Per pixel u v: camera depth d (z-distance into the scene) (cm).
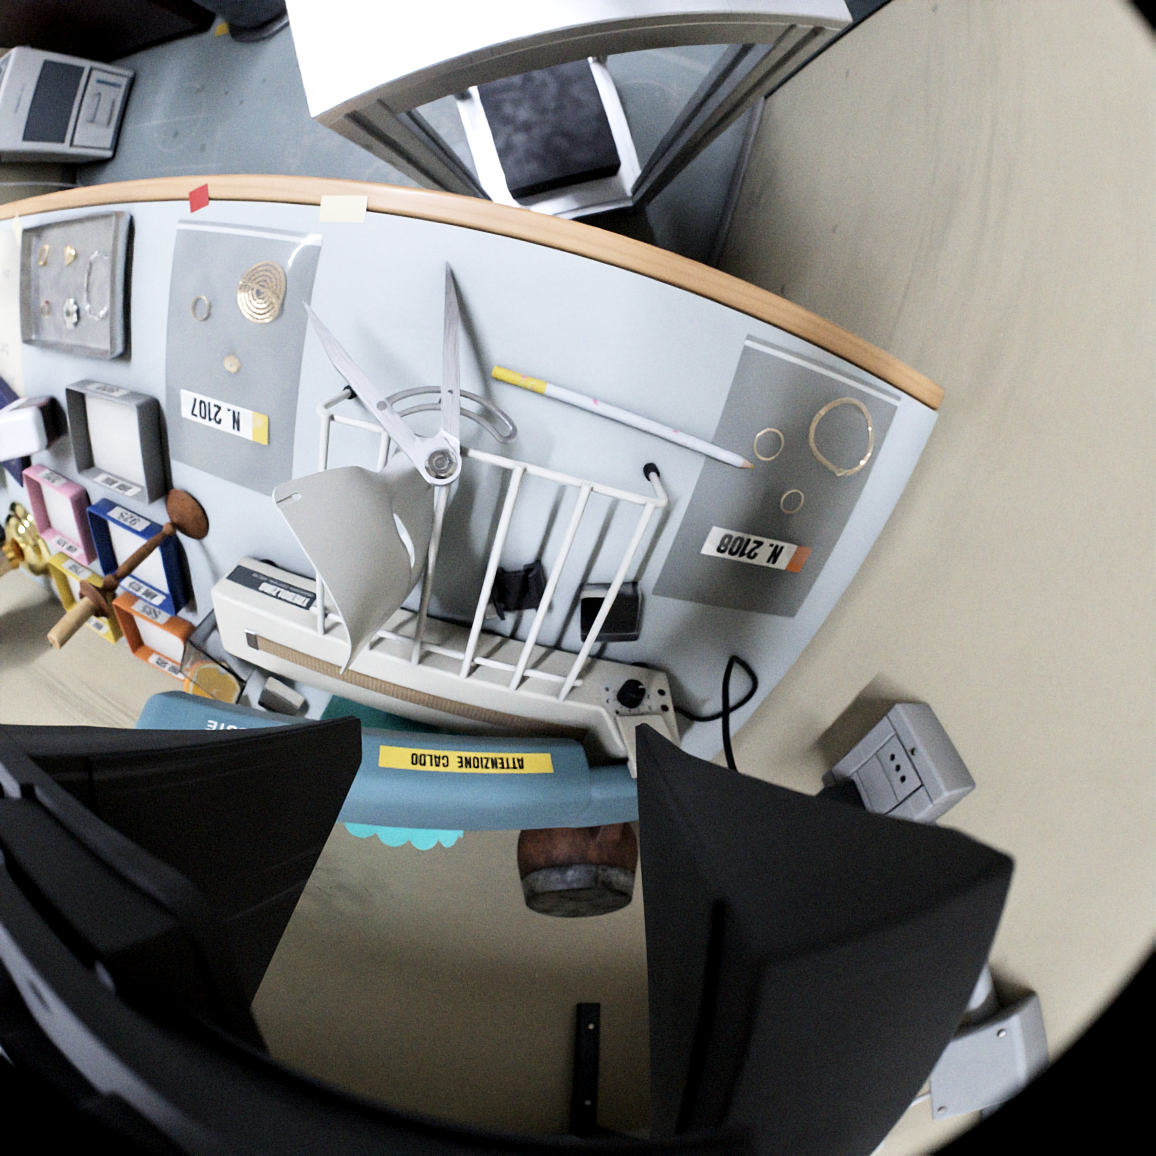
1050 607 15.3
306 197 24.9
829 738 32.1
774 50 19.5
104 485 33.3
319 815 7.4
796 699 38.9
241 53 76.7
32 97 39.7
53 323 28.3
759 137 78.2
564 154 73.7
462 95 76.9
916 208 31.6
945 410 28.3
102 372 31.0
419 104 22.9
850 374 27.4
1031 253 17.7
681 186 94.1
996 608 19.8
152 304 28.2
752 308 26.5
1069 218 13.0
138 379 31.2
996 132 17.9
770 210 70.1
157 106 81.2
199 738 5.7
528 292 27.3
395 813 24.5
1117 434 11.5
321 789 7.7
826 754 31.6
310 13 15.9
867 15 31.6
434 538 27.5
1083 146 8.9
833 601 36.1
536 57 20.1
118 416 32.4
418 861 41.4
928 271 30.6
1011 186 18.2
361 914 33.4
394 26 16.8
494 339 28.8
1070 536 14.8
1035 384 18.7
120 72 65.9
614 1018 26.7
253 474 34.4
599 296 27.1
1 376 31.5
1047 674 14.0
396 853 41.6
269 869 5.6
